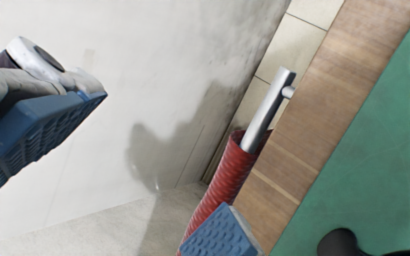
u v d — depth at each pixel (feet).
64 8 1.729
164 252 2.752
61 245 2.392
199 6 2.453
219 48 2.908
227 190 1.019
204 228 0.424
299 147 0.581
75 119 0.296
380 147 0.503
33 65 0.243
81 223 2.652
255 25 3.137
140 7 2.074
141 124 2.670
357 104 0.530
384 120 0.499
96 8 1.860
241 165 0.996
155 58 2.400
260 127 0.971
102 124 2.356
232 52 3.090
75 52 1.907
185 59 2.650
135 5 2.039
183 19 2.402
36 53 0.251
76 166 2.384
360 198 0.521
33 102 0.173
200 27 2.582
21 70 0.218
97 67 2.072
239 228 0.368
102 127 2.372
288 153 0.592
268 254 0.608
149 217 3.056
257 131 0.975
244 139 0.998
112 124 2.430
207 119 3.394
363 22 0.520
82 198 2.613
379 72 0.511
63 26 1.775
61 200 2.453
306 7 3.311
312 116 0.567
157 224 3.018
